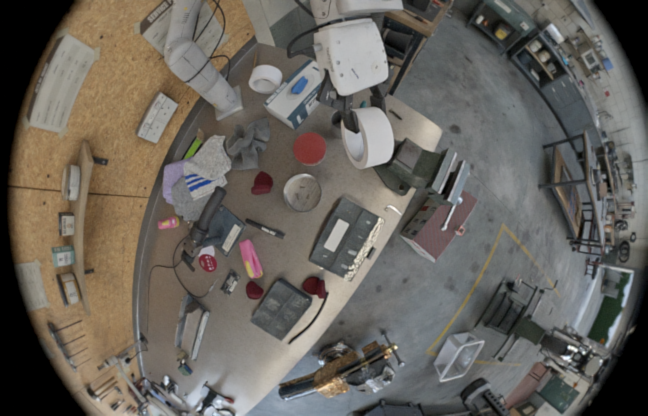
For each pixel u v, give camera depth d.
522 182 1.483
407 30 0.661
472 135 1.494
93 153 0.196
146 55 0.216
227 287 0.544
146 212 0.518
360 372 0.992
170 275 0.547
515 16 0.764
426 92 1.505
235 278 0.545
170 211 0.557
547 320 0.811
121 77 0.183
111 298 0.332
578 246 1.307
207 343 0.537
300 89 0.498
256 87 0.535
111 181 0.296
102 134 0.207
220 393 0.521
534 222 1.468
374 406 1.374
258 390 0.529
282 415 1.354
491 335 1.414
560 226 1.469
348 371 1.078
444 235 1.087
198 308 0.524
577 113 0.966
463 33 1.560
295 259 0.555
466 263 1.449
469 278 1.444
